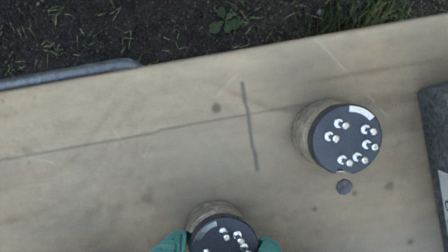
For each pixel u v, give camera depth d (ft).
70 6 3.510
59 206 1.020
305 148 0.939
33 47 3.560
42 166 0.999
